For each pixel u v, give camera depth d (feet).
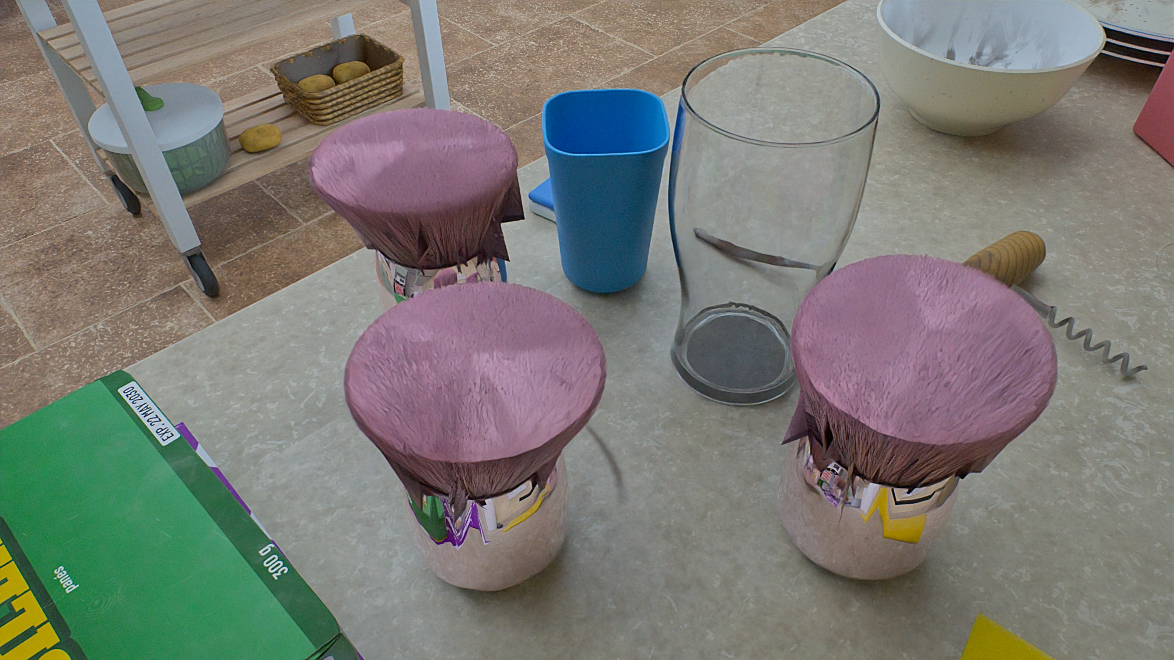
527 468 0.895
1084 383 1.420
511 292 1.034
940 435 0.883
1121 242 1.681
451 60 8.577
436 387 0.909
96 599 1.033
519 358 0.930
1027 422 0.900
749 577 1.174
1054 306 1.481
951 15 2.082
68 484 1.154
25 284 6.194
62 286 6.173
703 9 9.343
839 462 1.033
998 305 0.987
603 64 8.478
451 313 1.001
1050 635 1.111
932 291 1.006
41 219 6.750
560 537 1.137
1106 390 1.408
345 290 1.610
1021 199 1.787
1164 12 2.199
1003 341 0.952
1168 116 1.850
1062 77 1.750
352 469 1.313
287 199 6.908
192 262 5.864
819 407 0.947
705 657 1.094
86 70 5.330
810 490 1.080
